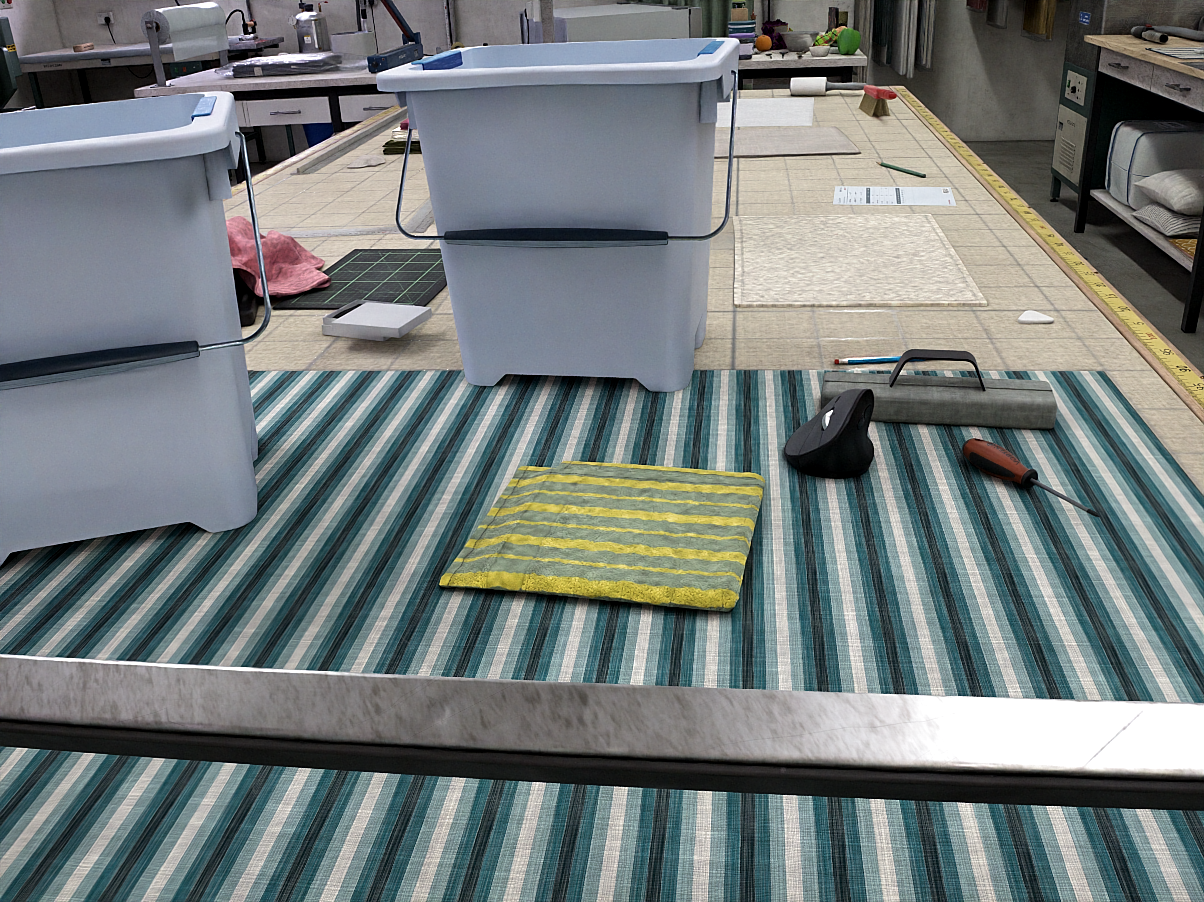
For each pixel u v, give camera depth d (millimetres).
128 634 764
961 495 885
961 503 873
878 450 969
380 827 582
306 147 7684
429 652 727
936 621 728
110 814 600
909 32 6532
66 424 811
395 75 972
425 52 7275
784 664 695
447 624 756
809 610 748
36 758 646
